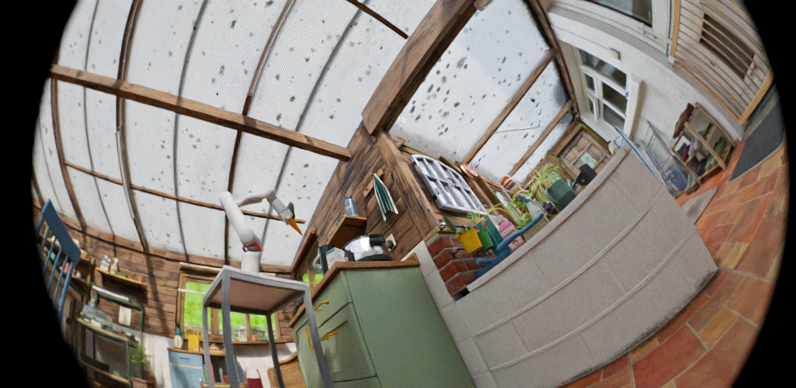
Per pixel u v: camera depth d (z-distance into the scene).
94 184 0.687
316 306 0.998
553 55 1.969
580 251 0.633
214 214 1.967
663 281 0.361
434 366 0.735
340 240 1.738
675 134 0.804
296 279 2.934
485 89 2.094
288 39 1.342
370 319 0.764
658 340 0.268
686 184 0.972
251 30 1.144
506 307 0.789
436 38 1.453
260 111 1.609
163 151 1.240
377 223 1.571
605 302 0.509
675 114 0.881
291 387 1.218
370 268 0.964
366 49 1.685
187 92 1.127
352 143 2.173
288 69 1.504
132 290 1.032
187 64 0.995
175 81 1.003
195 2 0.727
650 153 1.600
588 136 3.121
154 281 1.398
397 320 0.832
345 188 2.078
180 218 1.722
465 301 0.939
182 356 0.984
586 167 1.164
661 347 0.230
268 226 2.481
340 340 0.782
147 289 1.245
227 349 0.381
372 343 0.686
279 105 1.666
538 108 2.659
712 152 0.474
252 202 1.138
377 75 1.897
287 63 1.468
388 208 1.405
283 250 2.895
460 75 1.869
